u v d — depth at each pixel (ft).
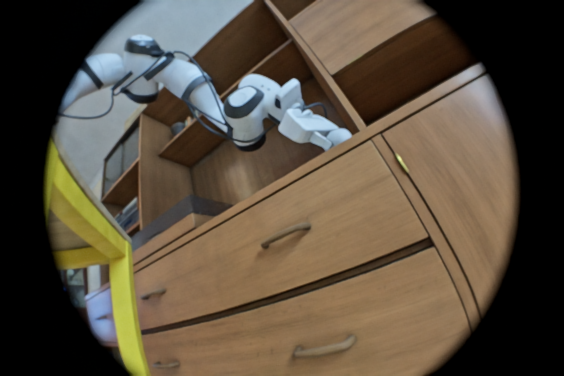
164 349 1.811
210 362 1.515
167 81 1.905
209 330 1.588
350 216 1.255
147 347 1.953
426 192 1.076
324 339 1.159
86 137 6.443
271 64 3.098
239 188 3.761
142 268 2.281
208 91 1.978
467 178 0.984
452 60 2.147
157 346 1.872
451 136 1.062
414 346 0.928
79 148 6.679
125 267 1.329
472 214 0.940
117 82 1.807
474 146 0.991
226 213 1.762
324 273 1.255
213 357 1.511
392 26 1.723
